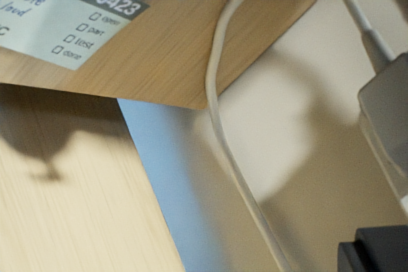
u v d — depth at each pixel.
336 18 0.538
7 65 0.498
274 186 0.567
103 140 0.604
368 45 0.446
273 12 0.537
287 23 0.551
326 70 0.542
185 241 0.619
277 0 0.529
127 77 0.544
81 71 0.525
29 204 0.537
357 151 0.525
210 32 0.534
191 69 0.559
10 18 0.464
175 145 0.629
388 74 0.430
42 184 0.552
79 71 0.524
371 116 0.435
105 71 0.532
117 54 0.522
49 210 0.544
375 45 0.443
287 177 0.560
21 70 0.506
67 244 0.537
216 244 0.599
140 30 0.511
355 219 0.524
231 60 0.565
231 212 0.591
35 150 0.563
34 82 0.519
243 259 0.583
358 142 0.525
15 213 0.527
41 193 0.547
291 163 0.558
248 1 0.521
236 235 0.588
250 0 0.520
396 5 0.509
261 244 0.573
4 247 0.510
